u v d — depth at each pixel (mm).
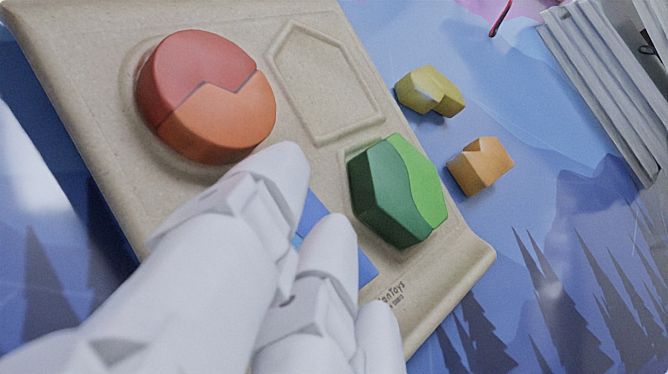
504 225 333
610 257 411
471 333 263
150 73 173
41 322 148
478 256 263
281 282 60
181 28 207
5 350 140
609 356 338
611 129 554
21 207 159
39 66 164
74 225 166
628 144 538
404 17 381
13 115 170
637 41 570
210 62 190
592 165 481
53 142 174
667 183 603
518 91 452
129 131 175
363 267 200
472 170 308
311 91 245
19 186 161
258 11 242
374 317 103
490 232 319
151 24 198
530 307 308
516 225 342
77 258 162
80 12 181
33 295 150
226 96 189
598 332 344
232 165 196
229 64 196
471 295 278
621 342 357
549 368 291
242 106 192
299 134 228
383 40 346
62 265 159
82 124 164
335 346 66
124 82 179
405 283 233
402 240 233
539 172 403
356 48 284
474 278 247
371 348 92
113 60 181
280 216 74
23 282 150
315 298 71
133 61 185
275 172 78
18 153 166
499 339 275
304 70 248
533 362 284
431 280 242
